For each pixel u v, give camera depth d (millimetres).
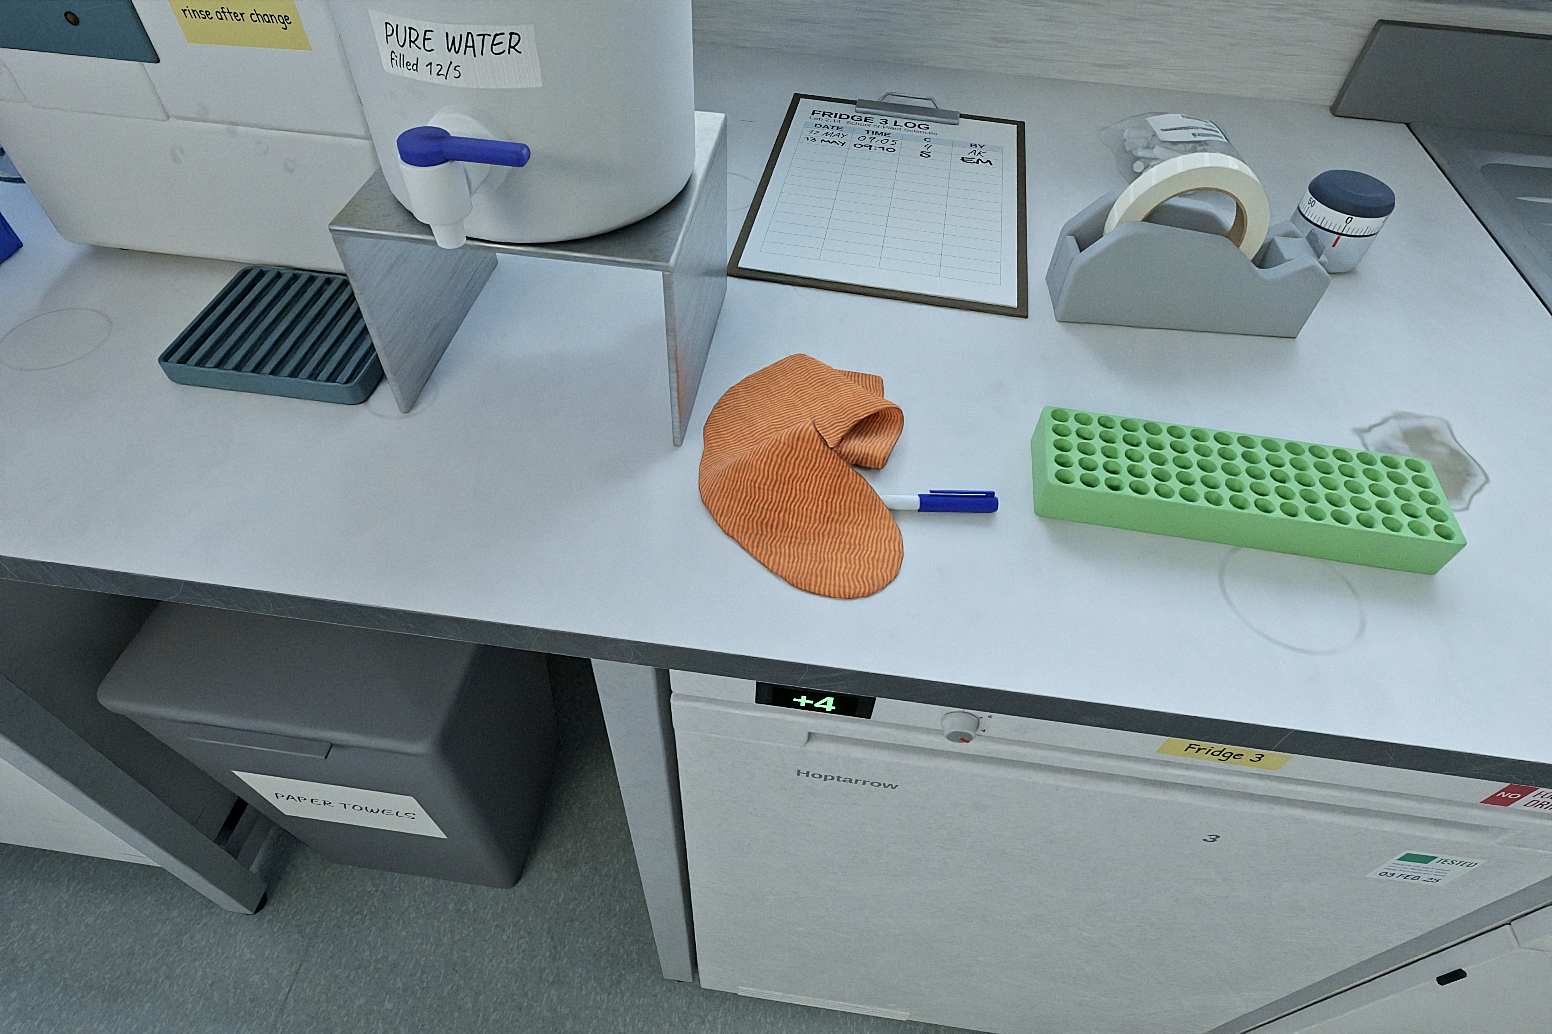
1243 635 456
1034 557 485
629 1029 1107
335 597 447
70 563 454
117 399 535
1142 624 458
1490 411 585
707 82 865
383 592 450
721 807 640
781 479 484
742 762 577
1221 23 851
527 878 1223
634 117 408
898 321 622
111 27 490
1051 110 858
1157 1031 970
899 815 609
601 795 1305
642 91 403
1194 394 583
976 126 818
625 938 1177
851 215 704
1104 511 492
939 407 563
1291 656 449
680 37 413
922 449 537
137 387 543
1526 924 622
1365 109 866
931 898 732
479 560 466
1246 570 485
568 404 550
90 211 592
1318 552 489
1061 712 437
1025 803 568
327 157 537
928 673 433
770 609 454
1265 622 462
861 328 614
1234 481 494
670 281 438
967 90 880
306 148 535
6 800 977
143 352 564
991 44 892
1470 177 799
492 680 948
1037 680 433
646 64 396
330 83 501
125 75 514
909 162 766
